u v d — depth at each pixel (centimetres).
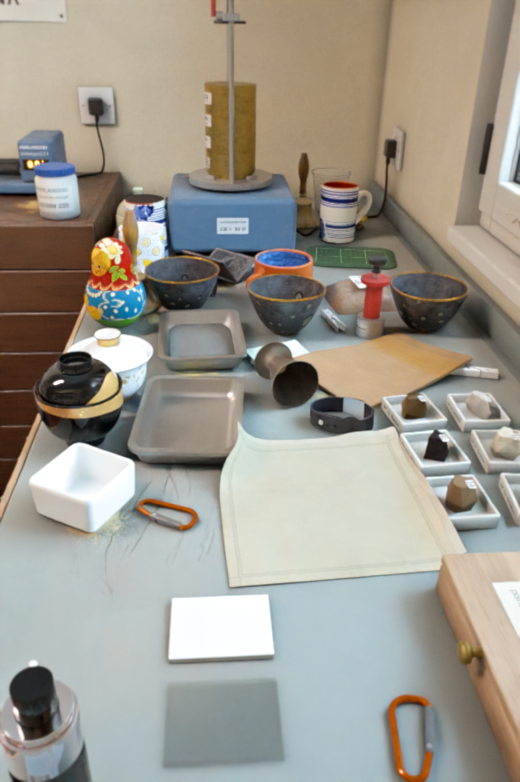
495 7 105.2
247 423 80.6
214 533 63.5
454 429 80.3
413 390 87.3
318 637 53.1
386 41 164.9
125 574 58.7
